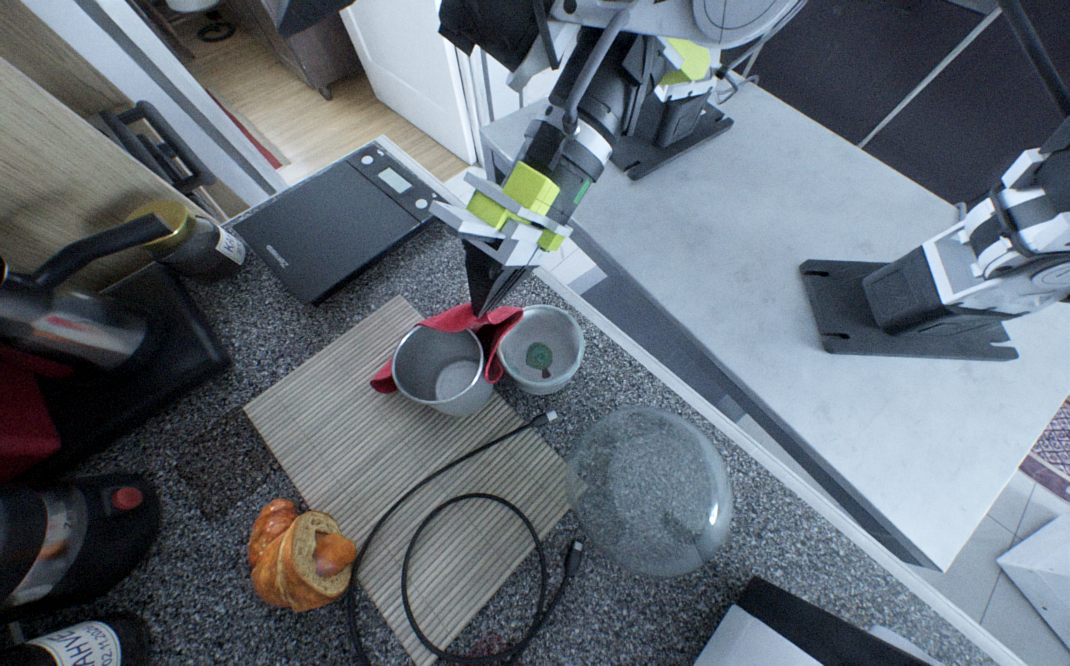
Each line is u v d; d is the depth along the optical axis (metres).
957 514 0.323
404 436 0.349
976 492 0.331
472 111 1.446
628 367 0.386
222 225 0.460
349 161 0.478
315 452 0.342
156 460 0.342
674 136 0.498
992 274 0.290
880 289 0.391
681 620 0.295
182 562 0.308
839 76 1.388
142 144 0.546
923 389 0.372
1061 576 0.932
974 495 0.330
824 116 1.507
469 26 0.189
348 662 0.282
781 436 0.378
